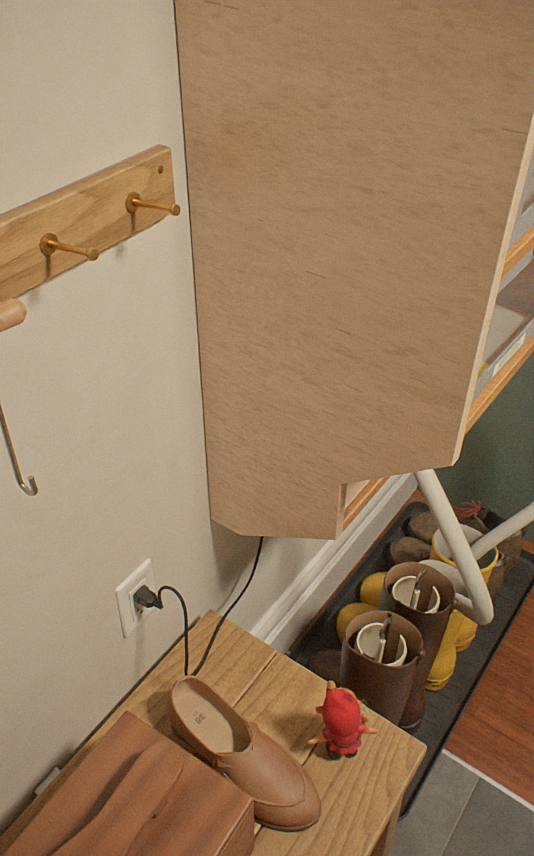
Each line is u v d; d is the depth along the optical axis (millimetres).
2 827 1085
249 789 1037
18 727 1020
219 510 1201
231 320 948
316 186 769
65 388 836
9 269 688
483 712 1654
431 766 1536
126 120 762
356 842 1034
